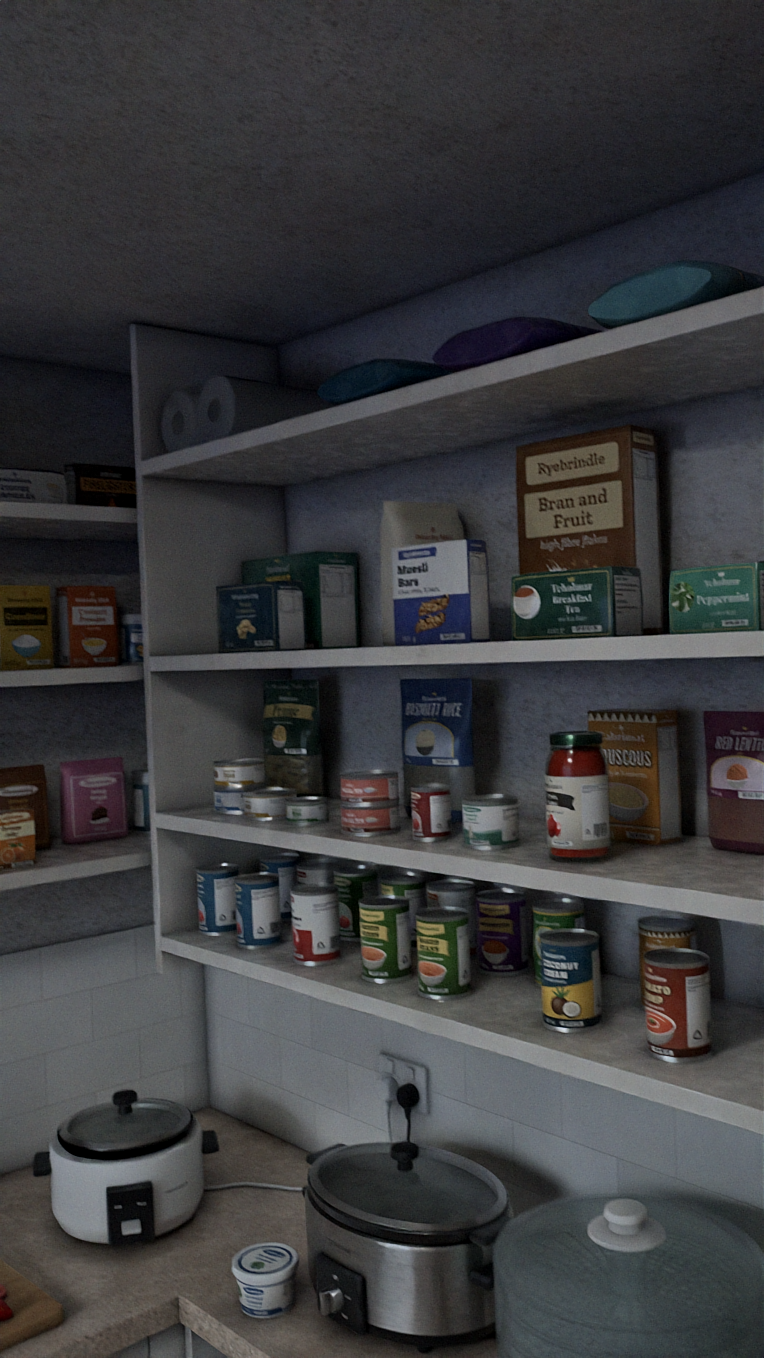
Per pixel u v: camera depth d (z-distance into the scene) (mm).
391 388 1584
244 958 1874
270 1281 1678
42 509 1951
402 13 1081
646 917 1571
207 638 2115
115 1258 1877
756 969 1535
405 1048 2033
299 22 1090
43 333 2082
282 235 1641
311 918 1815
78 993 2304
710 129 1352
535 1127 1820
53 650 2285
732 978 1562
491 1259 1593
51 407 2287
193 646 2096
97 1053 2329
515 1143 1852
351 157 1391
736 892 1227
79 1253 1897
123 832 2243
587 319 1693
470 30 1115
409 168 1429
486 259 1775
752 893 1219
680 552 1594
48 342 2141
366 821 1697
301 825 1823
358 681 2098
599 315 1326
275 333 2139
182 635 2082
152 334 2048
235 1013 2413
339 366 2100
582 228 1658
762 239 1486
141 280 1812
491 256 1762
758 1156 1535
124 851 2085
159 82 1193
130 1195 1873
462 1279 1572
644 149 1400
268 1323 1678
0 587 2097
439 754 1796
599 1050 1388
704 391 1514
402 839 1654
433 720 1816
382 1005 1620
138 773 2286
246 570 2135
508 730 1838
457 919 1616
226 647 1976
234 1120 2417
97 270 1758
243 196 1496
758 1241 1540
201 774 2104
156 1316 1737
